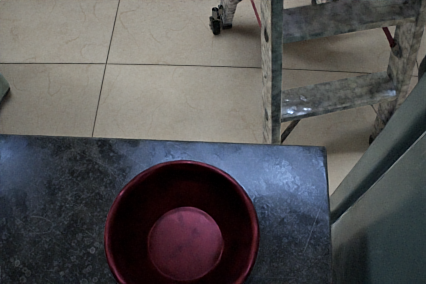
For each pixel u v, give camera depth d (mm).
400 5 1016
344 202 685
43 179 512
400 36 1097
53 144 531
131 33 1654
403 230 437
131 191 451
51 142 532
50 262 469
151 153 523
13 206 498
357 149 1430
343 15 1002
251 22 1665
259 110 1499
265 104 1173
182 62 1590
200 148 525
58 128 1486
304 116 1168
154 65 1588
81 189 506
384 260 485
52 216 492
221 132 1466
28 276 463
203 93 1532
